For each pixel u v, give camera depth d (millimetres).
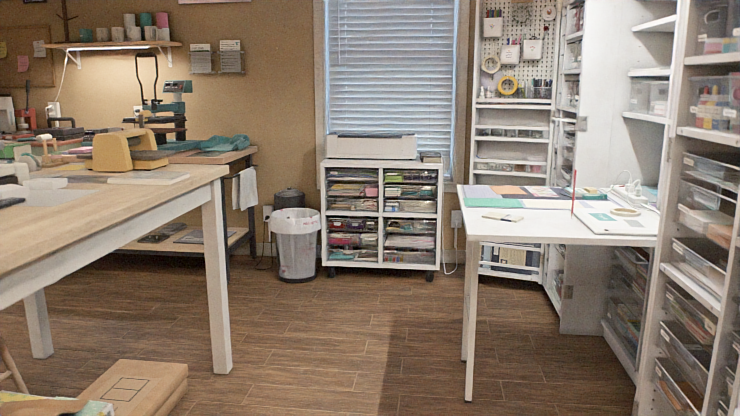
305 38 3549
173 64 3698
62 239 1194
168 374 2084
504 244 3241
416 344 2582
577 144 2466
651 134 2415
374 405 2087
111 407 1393
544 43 2966
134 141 2113
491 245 3233
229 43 3590
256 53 3611
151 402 1896
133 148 2171
